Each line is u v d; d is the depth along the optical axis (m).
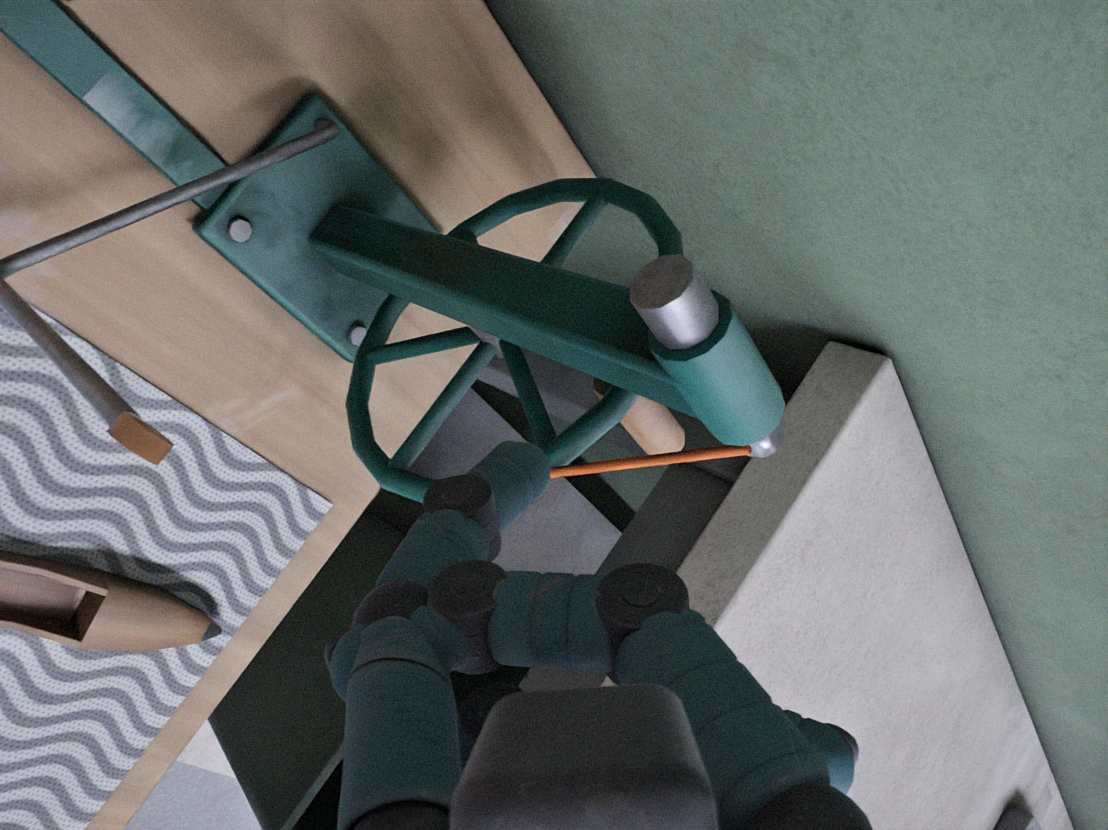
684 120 0.407
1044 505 0.517
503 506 0.196
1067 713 0.880
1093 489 0.465
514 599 0.162
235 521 0.413
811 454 0.458
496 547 0.196
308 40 0.366
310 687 0.837
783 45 0.326
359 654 0.155
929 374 0.468
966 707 0.779
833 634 0.530
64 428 0.349
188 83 0.341
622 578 0.163
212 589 0.416
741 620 0.446
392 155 0.409
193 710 0.432
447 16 0.405
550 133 0.466
